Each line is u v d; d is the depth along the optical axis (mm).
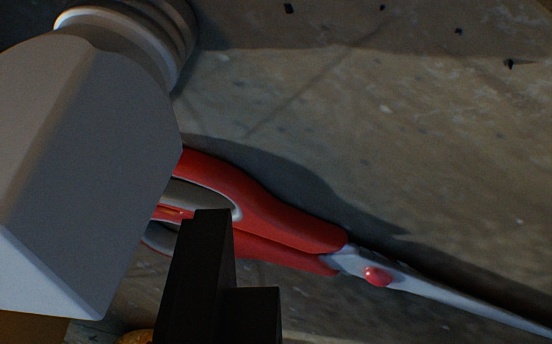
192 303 125
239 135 352
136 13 286
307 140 339
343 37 288
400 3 268
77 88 259
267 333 133
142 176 279
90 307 264
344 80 305
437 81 289
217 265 134
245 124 345
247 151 359
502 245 348
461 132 305
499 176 316
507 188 319
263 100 329
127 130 274
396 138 320
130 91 274
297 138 340
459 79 285
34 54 279
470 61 276
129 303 523
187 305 125
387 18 275
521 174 310
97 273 265
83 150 261
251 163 364
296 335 479
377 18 276
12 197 243
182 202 386
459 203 337
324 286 425
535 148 297
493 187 322
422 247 369
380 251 383
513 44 264
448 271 377
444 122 304
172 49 293
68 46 272
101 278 267
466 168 319
